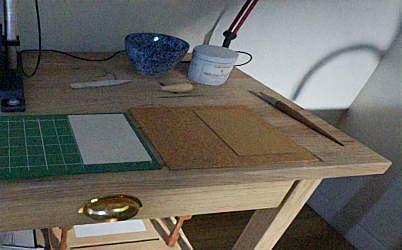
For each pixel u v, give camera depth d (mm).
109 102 661
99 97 678
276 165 510
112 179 455
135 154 504
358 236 1228
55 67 808
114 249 919
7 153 487
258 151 531
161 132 566
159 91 724
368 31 1066
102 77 772
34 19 863
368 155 552
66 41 913
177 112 635
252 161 509
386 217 1143
